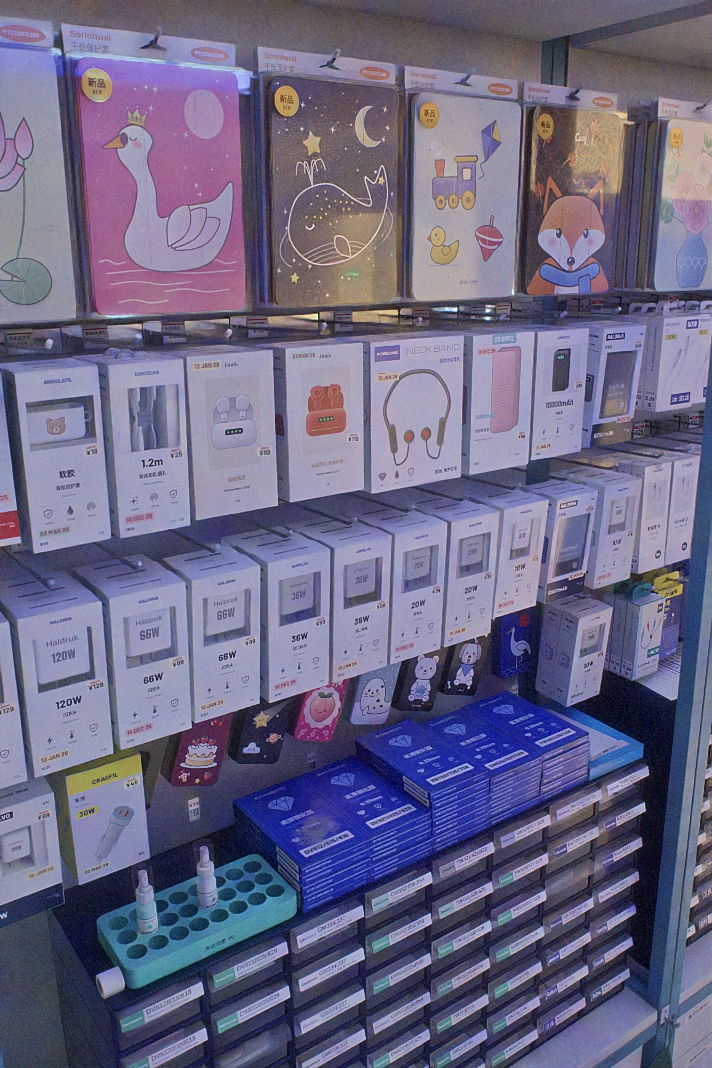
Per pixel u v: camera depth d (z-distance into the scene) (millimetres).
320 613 1158
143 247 994
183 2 1135
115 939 1102
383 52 1312
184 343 1216
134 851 1155
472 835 1344
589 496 1401
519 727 1479
